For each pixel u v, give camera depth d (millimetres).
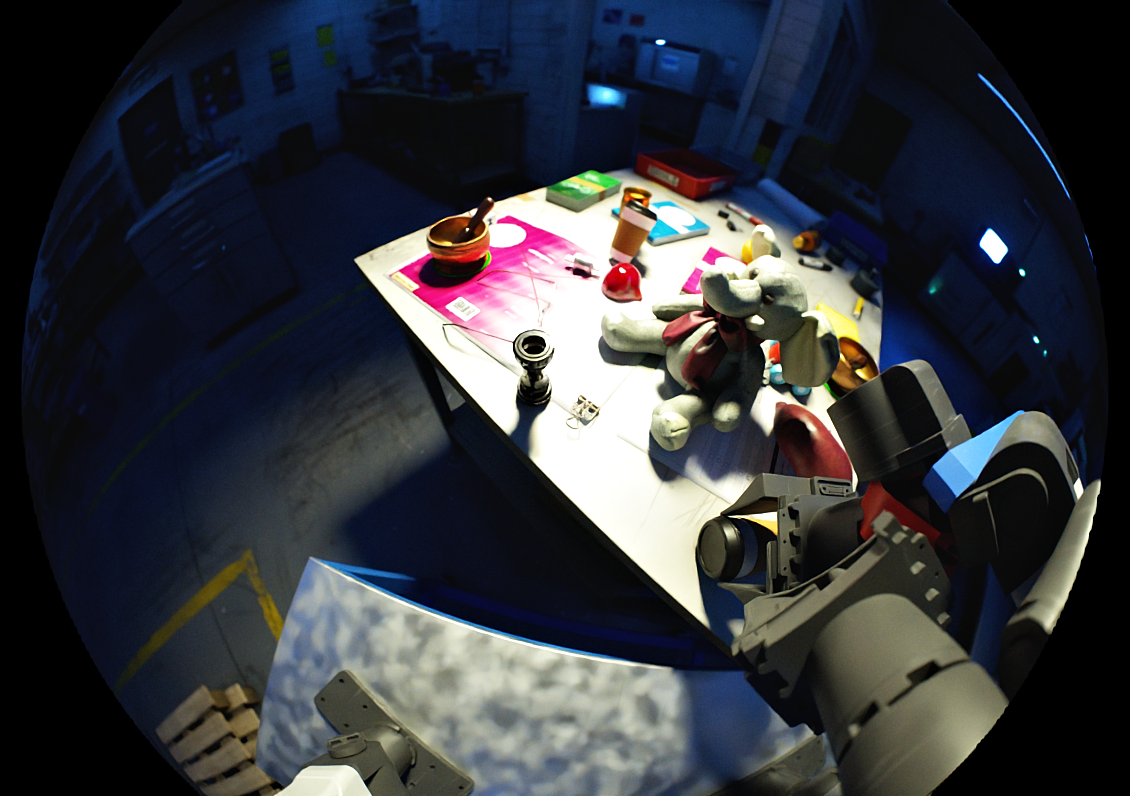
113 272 1369
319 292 1658
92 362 877
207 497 921
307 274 1749
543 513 918
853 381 416
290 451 1117
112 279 1358
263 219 1294
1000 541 53
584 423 384
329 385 1317
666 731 252
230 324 1365
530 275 531
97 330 1246
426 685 263
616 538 312
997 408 1964
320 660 252
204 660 546
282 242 1964
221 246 1091
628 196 538
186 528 817
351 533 991
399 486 1115
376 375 1376
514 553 1037
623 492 341
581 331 470
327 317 1549
